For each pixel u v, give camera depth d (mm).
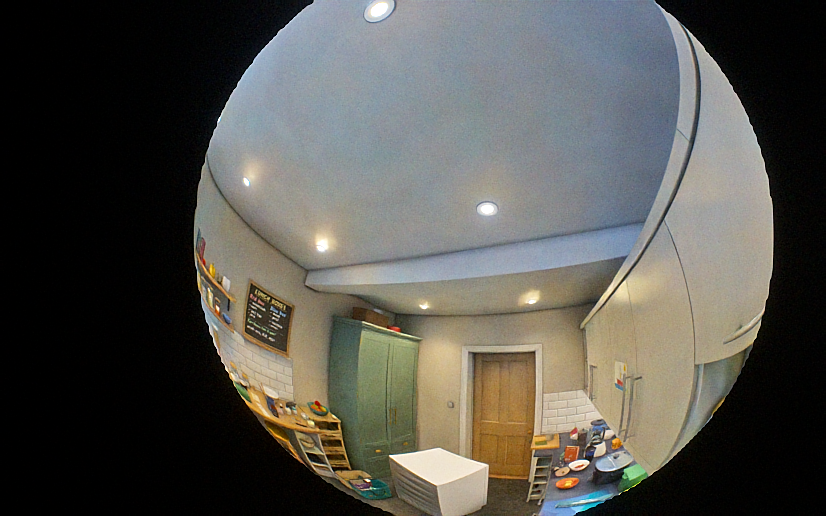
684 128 186
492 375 2235
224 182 425
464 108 474
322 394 1237
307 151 523
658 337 378
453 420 1834
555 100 437
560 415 1547
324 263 1411
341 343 1626
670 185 295
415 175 676
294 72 241
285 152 494
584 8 184
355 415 1137
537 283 1072
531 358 2206
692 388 141
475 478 740
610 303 905
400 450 1317
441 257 1142
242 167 441
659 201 357
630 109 405
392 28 253
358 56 297
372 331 1771
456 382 2127
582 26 237
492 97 446
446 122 510
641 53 238
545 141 552
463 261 1082
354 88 379
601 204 766
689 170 223
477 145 577
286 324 1187
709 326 163
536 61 350
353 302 2196
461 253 1112
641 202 728
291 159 532
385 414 1470
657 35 145
